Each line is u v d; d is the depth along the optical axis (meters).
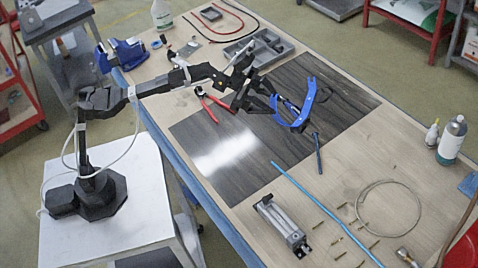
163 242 1.113
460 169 1.091
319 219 1.034
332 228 1.009
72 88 2.620
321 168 1.148
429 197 1.038
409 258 0.897
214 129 1.317
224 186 1.144
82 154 1.066
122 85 1.612
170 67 1.600
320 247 0.973
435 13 2.725
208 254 1.889
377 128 1.249
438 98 2.520
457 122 1.008
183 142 1.287
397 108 1.304
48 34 2.180
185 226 1.779
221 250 1.901
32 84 2.786
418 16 2.725
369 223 1.006
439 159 1.106
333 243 0.971
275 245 0.991
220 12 1.843
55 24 2.201
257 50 1.593
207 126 1.331
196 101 1.431
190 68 0.989
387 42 3.028
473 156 2.139
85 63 2.822
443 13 2.455
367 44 3.030
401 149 1.175
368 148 1.194
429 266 0.891
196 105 1.415
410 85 2.641
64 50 2.919
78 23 2.307
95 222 1.156
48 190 1.195
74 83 2.628
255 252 0.983
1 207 2.180
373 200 1.057
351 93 1.379
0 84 2.204
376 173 1.122
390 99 2.561
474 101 2.462
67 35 3.267
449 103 2.475
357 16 3.342
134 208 1.187
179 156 1.269
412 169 1.116
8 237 2.013
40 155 2.492
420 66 2.778
